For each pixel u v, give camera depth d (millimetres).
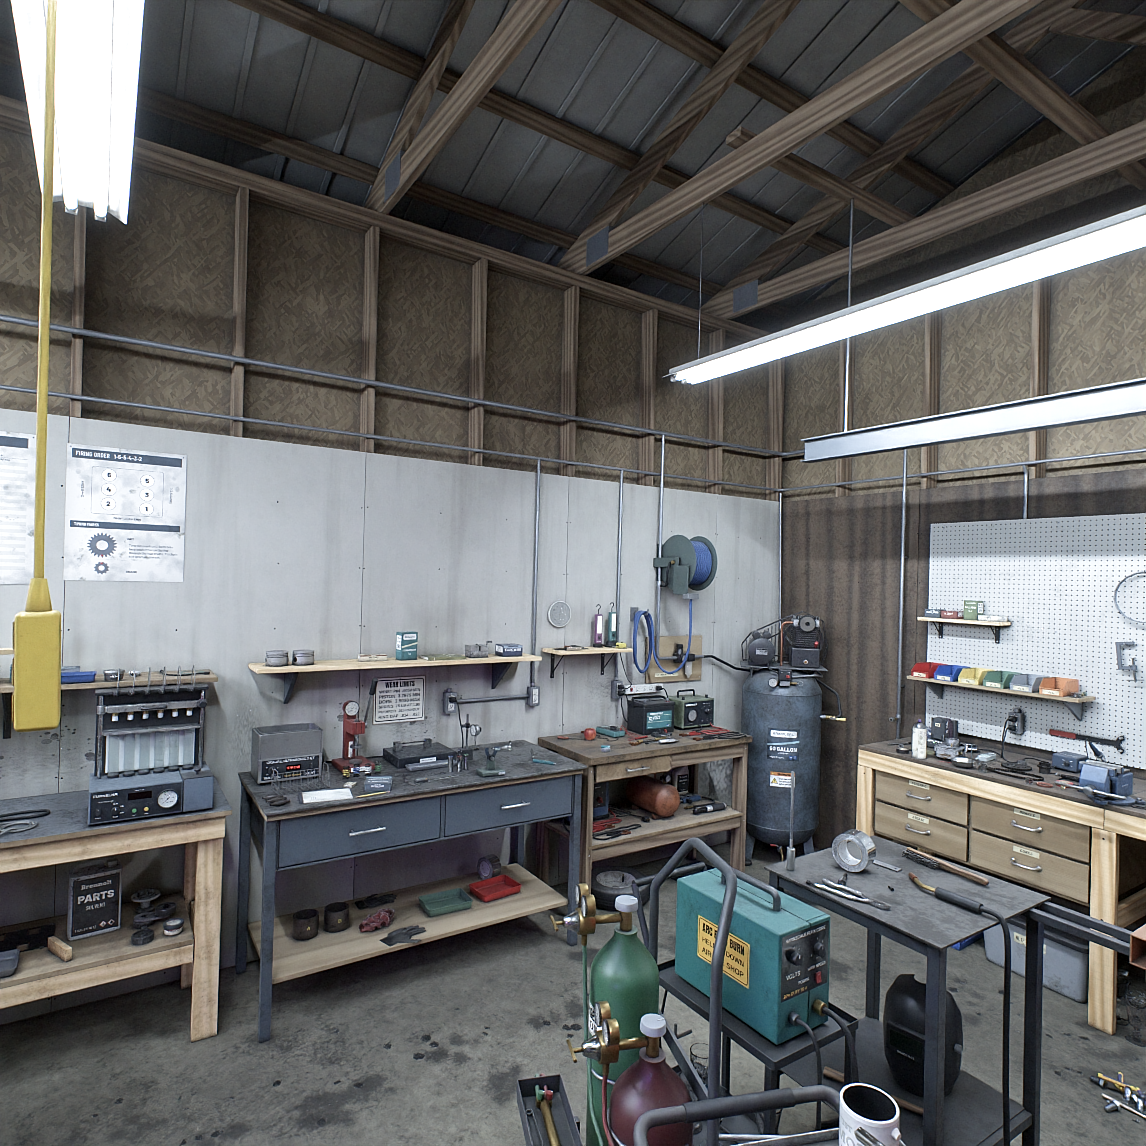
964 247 4363
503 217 4113
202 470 3223
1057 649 3756
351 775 3309
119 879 2851
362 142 3571
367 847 3027
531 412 4087
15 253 2952
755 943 1940
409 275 3866
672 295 5103
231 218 3388
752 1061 2768
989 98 3873
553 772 3481
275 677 3402
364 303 3710
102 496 3017
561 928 3769
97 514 3008
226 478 3277
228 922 3305
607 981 1787
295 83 3237
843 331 2818
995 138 4162
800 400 5363
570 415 4224
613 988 1776
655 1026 1626
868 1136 1066
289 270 3532
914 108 3873
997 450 4176
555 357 4378
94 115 1643
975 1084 2308
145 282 3202
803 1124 2455
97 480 3007
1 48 2884
